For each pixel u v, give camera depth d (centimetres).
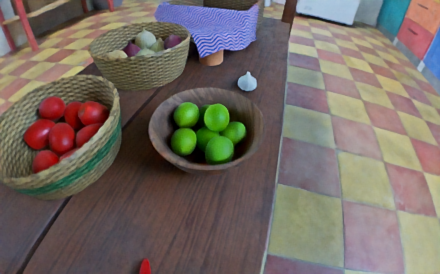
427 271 35.9
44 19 159.1
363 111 83.7
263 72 62.5
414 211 49.3
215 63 63.8
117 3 213.6
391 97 95.0
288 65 110.3
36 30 154.9
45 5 126.4
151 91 52.9
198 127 41.5
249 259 26.0
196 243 27.3
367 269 39.4
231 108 40.5
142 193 32.4
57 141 32.5
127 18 172.8
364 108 85.4
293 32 155.4
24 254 22.6
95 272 23.1
